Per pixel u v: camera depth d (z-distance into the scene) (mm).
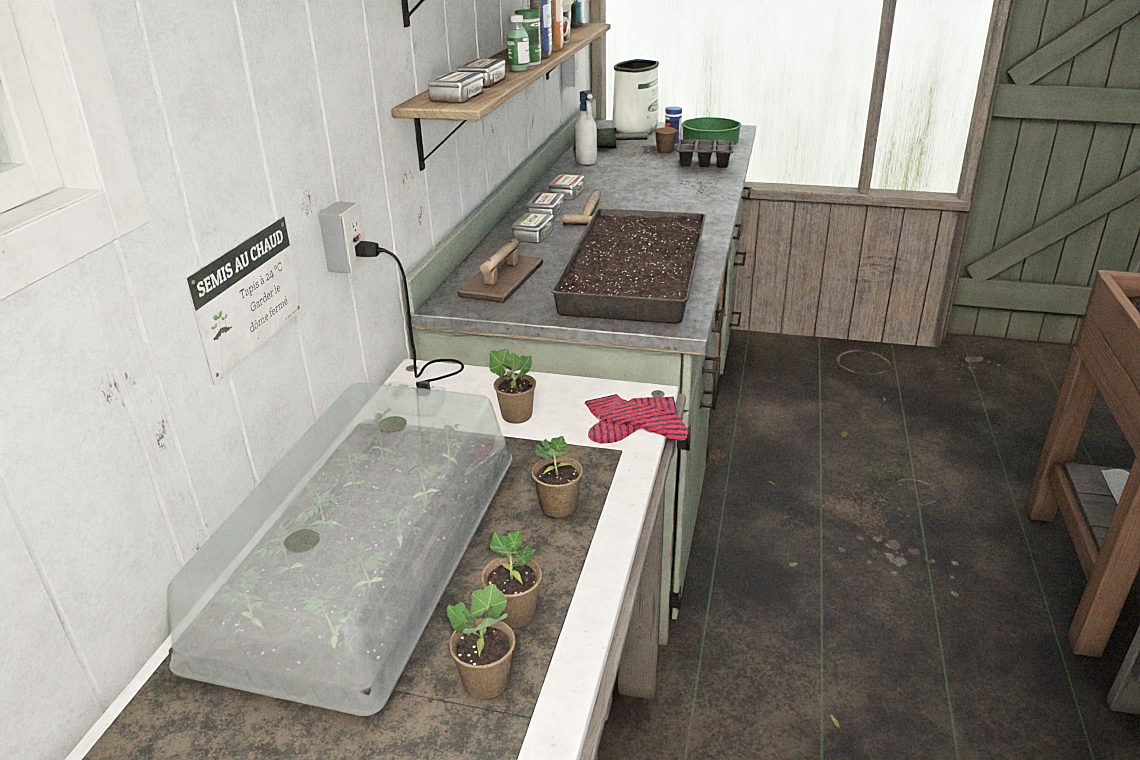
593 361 1810
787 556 2461
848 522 2585
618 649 1143
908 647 2151
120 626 1096
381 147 1687
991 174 3267
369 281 1695
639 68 3172
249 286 1297
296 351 1455
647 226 2153
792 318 3639
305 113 1404
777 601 2307
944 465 2825
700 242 2173
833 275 3501
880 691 2035
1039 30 2985
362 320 1683
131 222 1036
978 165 3217
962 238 3302
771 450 2927
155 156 1074
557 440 1322
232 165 1230
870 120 3168
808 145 3355
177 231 1130
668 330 1744
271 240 1341
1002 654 2120
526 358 1570
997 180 3272
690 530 2284
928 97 3161
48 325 937
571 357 1819
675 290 1789
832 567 2416
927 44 3073
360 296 1664
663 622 2141
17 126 924
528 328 1787
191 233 1166
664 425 1560
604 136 2945
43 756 984
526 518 1342
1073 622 2130
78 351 984
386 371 1814
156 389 1122
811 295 3567
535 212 2347
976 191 3312
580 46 2388
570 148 2999
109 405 1041
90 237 974
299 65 1371
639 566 1284
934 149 3247
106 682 1079
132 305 1072
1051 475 2460
